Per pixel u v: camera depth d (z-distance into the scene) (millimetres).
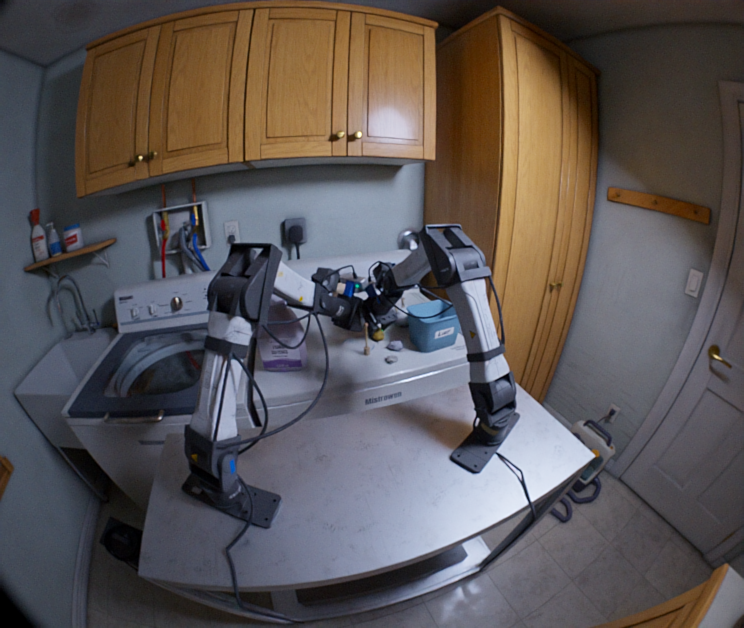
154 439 537
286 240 1225
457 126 1058
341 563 278
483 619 536
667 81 564
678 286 804
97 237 846
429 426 560
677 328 817
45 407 455
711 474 499
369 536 327
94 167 549
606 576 543
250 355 844
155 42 464
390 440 524
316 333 952
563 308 1319
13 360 401
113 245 903
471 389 506
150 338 848
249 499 355
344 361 803
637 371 1028
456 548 734
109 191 675
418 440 524
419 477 438
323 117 844
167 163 687
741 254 482
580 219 1138
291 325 695
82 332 894
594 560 651
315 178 1211
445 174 1219
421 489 413
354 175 1273
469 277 493
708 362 650
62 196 667
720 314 601
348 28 722
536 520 522
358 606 563
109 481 835
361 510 372
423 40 832
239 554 260
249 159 805
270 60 687
